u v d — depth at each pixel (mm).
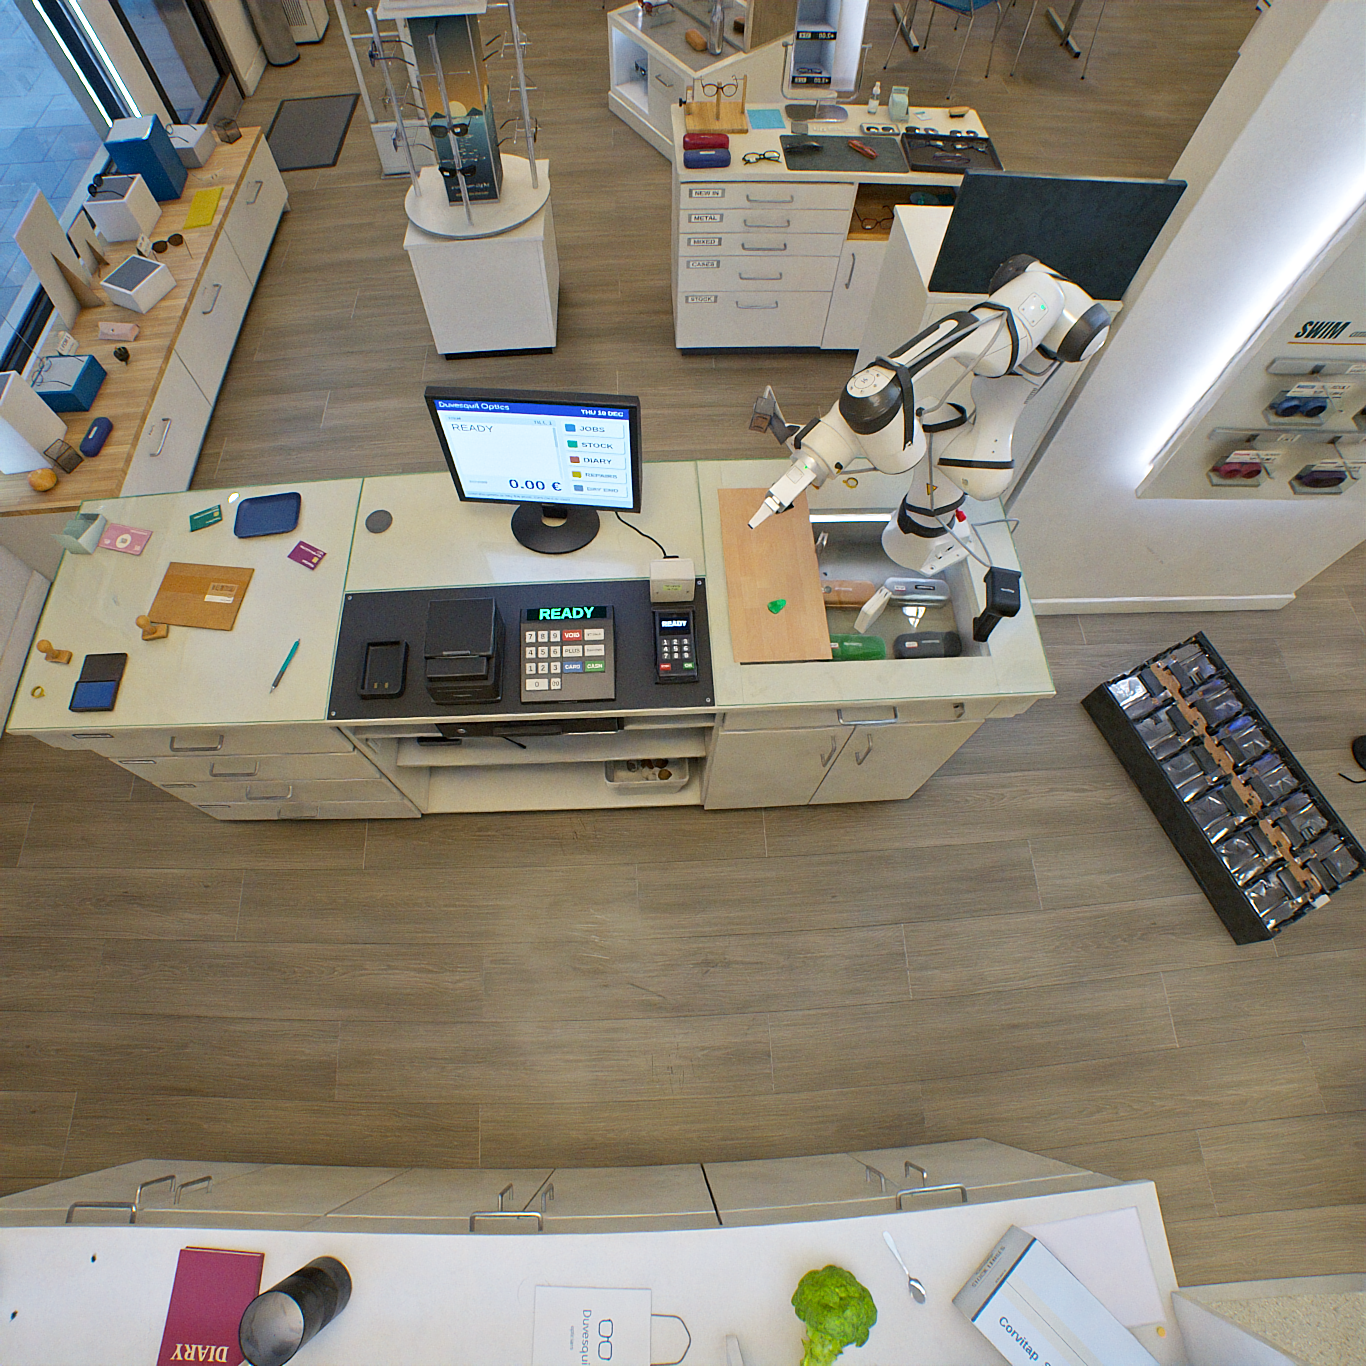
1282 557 2483
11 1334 1154
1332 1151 2015
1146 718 2490
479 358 3334
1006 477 1419
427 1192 1637
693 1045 2184
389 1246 1221
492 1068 2152
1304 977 2224
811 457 1224
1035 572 2542
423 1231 1251
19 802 2471
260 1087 2112
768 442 3121
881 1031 2194
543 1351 1153
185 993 2220
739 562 1768
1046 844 2426
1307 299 1414
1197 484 1969
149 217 3081
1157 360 1681
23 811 2458
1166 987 2224
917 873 2393
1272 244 1396
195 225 3107
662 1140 2072
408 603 1730
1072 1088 2109
